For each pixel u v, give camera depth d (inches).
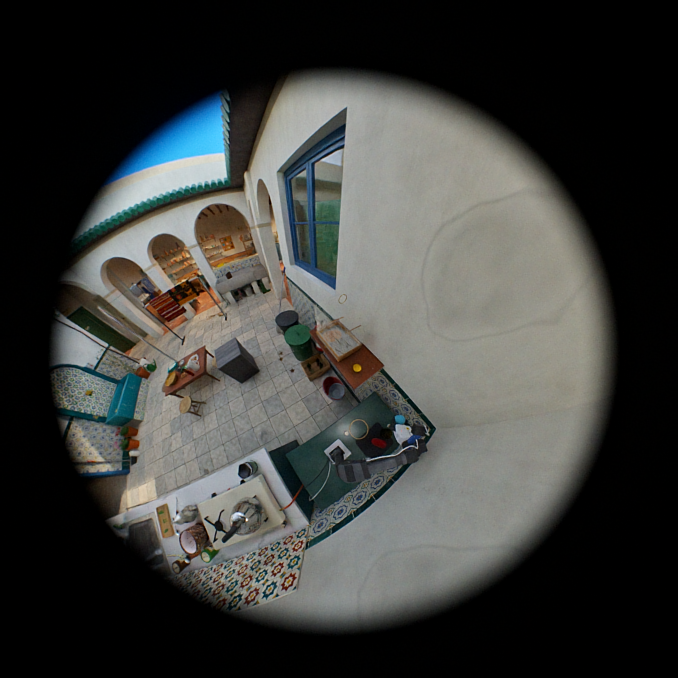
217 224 107.16
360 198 13.29
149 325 73.34
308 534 13.10
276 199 31.20
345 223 18.80
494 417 11.02
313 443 30.43
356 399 68.04
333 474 25.68
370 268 21.09
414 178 6.84
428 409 24.35
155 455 31.20
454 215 6.85
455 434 17.04
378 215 13.43
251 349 86.61
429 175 5.66
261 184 36.54
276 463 26.07
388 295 21.19
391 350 27.74
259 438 53.49
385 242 15.61
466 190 4.46
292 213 34.61
